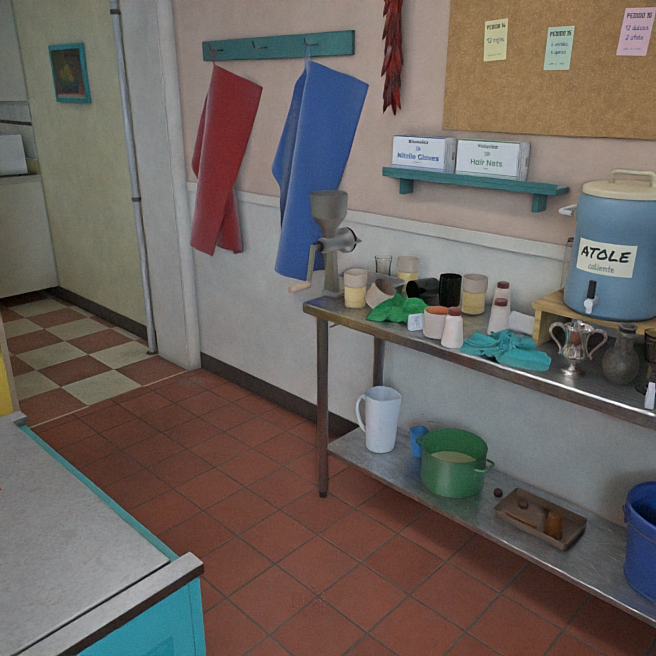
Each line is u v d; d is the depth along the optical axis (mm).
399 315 2006
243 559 2111
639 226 1499
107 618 749
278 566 2080
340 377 2757
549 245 1919
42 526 902
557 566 1775
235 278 3110
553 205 1887
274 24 2486
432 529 2253
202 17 2774
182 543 2185
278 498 2422
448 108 2034
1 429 1157
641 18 1593
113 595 783
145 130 3181
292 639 1807
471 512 1998
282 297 2893
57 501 956
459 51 1957
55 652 705
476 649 1776
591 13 1670
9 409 2231
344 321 2030
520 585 2003
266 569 2067
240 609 1910
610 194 1514
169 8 2892
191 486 2495
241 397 3209
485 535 1915
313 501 2404
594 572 1754
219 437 2843
